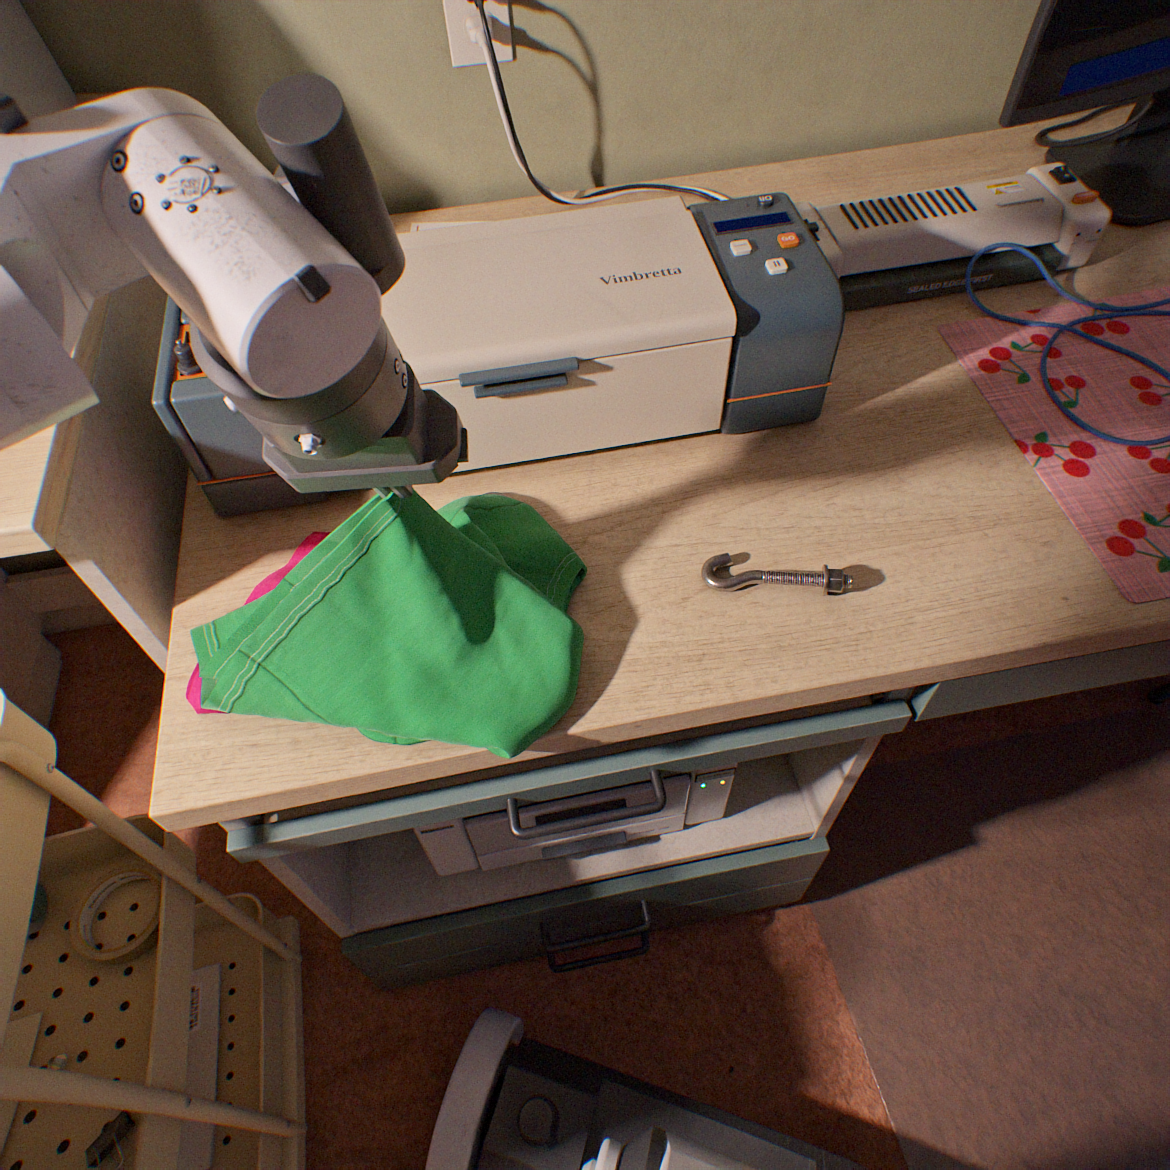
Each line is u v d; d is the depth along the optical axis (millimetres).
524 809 910
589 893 1027
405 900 1013
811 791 1032
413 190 1085
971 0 1042
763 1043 1179
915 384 870
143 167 331
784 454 819
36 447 626
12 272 336
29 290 344
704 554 751
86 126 330
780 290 735
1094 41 889
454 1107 977
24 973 898
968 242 926
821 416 848
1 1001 601
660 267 749
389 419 457
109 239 361
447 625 635
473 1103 978
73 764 1455
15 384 303
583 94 1032
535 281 742
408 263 761
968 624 700
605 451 829
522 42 975
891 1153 1108
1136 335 900
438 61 974
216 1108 843
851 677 675
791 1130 1122
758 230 786
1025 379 867
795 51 1042
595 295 729
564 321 711
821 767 979
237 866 1344
